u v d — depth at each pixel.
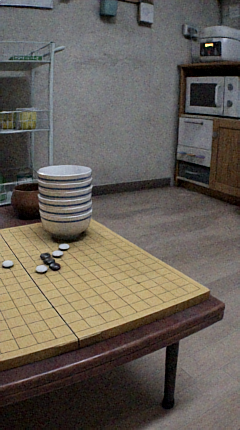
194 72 2.122
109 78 1.849
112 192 2.085
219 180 1.957
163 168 2.260
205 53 1.833
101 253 0.626
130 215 1.690
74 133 1.840
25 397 0.339
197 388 0.624
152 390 0.622
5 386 0.322
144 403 0.587
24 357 0.354
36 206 0.825
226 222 1.631
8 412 0.537
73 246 0.652
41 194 0.646
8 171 1.696
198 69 2.100
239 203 1.907
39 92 1.657
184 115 2.133
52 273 0.544
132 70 1.912
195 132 2.058
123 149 2.046
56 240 0.677
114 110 1.932
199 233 1.478
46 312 0.437
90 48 1.726
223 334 0.798
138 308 0.457
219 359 0.708
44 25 1.542
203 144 2.019
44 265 0.570
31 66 1.384
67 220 0.642
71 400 0.587
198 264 1.184
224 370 0.672
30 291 0.486
